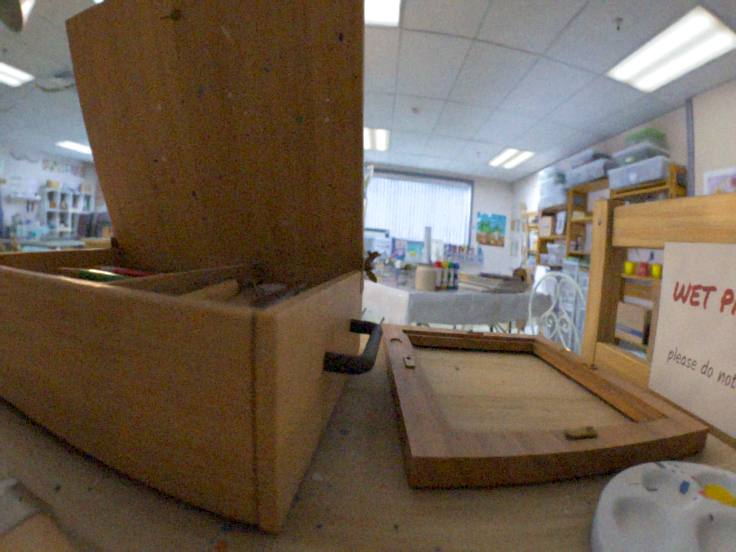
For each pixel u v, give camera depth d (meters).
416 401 0.238
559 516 0.149
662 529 0.117
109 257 0.378
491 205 7.056
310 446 0.178
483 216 7.059
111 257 0.382
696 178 2.099
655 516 0.125
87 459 0.141
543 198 4.888
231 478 0.127
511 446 0.182
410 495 0.169
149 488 0.139
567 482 0.177
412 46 2.612
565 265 4.209
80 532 0.098
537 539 0.136
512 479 0.174
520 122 3.806
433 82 3.208
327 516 0.149
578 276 3.796
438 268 2.025
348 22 0.250
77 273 0.277
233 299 0.280
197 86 0.287
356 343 0.359
